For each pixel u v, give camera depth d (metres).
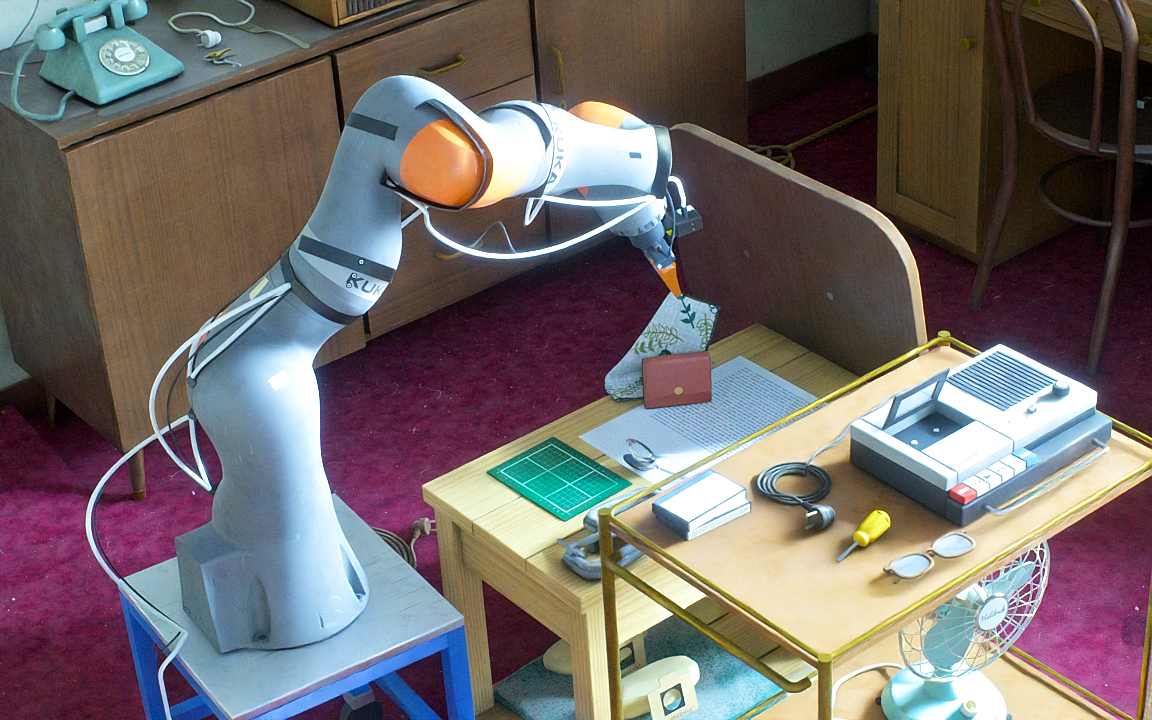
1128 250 4.965
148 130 3.985
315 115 4.207
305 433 3.041
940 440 3.015
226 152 4.110
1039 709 3.380
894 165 4.963
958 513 2.945
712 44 4.799
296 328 3.084
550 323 4.838
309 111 4.195
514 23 4.429
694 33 4.753
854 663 3.499
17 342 4.469
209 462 4.453
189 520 4.287
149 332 4.152
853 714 3.397
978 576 2.871
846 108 5.655
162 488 4.384
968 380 3.136
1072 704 3.385
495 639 3.929
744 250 3.639
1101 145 4.406
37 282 4.248
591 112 3.295
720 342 3.677
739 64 4.875
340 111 4.255
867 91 5.732
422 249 4.500
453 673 3.265
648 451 3.419
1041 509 2.982
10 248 4.298
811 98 5.715
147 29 4.287
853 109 5.648
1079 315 4.743
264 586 3.159
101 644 3.974
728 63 4.852
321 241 2.999
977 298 4.766
